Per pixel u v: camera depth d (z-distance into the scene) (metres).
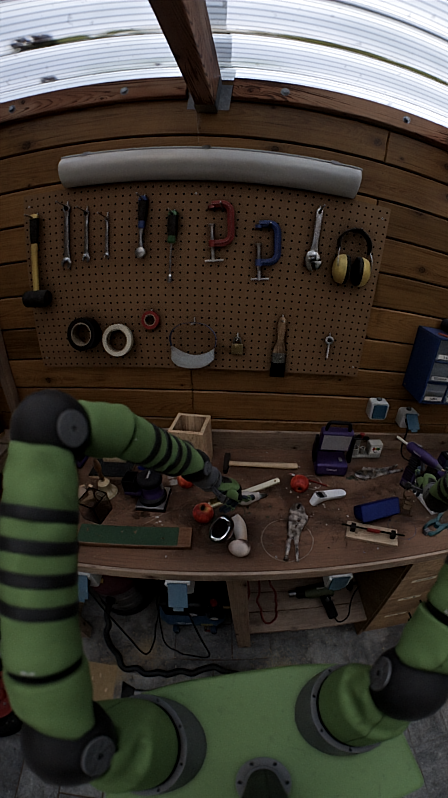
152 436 0.453
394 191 0.836
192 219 0.771
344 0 0.254
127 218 0.719
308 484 1.081
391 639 1.388
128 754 0.196
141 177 0.639
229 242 0.819
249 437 1.242
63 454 0.265
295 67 0.507
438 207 0.881
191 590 0.782
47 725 0.145
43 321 0.808
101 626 1.151
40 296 0.712
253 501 1.002
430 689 0.277
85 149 0.571
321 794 0.261
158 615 1.300
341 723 0.313
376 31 0.350
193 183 0.711
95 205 0.667
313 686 0.396
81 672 0.206
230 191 0.747
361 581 1.411
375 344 1.140
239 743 0.322
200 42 0.310
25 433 0.238
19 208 0.596
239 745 0.319
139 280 0.833
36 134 0.483
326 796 0.258
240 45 0.426
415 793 0.679
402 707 0.273
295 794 0.258
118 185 0.655
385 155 0.767
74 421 0.283
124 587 1.120
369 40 0.374
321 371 1.137
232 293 0.924
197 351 1.006
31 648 0.172
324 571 0.831
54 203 0.619
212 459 1.180
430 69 0.430
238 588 0.892
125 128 0.572
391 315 1.085
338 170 0.712
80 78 0.436
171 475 0.546
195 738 0.298
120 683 0.941
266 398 1.183
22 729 0.144
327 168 0.705
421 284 1.034
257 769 0.279
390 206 0.864
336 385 1.209
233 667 1.161
